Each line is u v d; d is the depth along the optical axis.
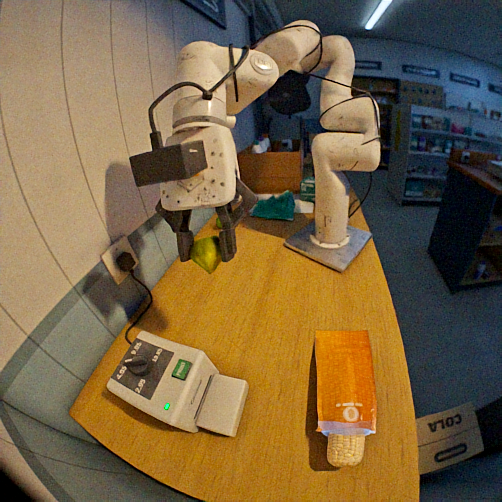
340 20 2.534
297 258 0.590
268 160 0.966
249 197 0.251
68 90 0.234
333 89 0.476
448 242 1.403
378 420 0.205
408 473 0.112
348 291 0.463
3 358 0.097
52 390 0.161
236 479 0.142
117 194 0.400
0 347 0.100
